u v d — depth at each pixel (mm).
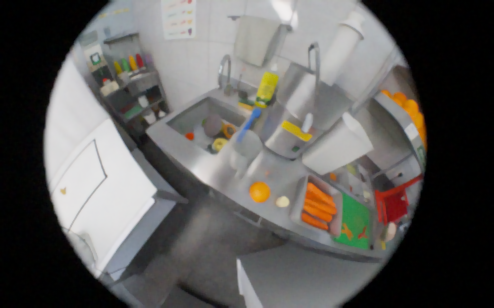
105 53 463
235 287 535
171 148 360
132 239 489
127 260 360
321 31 234
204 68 690
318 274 262
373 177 421
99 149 424
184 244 730
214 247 766
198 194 1053
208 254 715
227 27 405
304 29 266
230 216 972
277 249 751
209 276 581
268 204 298
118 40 497
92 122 464
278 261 534
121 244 223
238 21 359
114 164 409
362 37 78
